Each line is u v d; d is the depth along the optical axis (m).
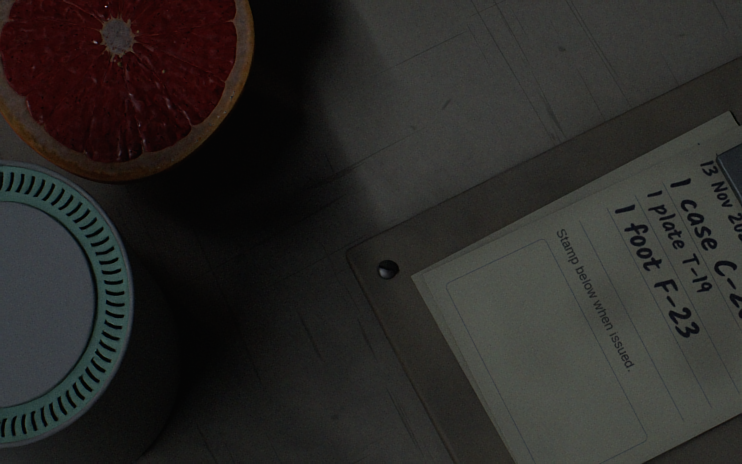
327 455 0.685
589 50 0.745
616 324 0.702
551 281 0.702
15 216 0.571
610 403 0.693
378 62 0.730
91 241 0.575
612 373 0.696
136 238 0.695
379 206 0.714
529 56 0.741
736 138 0.729
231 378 0.687
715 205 0.721
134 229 0.696
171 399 0.670
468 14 0.741
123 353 0.564
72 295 0.568
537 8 0.747
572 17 0.748
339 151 0.718
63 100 0.651
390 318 0.691
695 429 0.696
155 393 0.635
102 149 0.653
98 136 0.653
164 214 0.699
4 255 0.567
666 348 0.702
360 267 0.695
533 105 0.735
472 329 0.692
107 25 0.658
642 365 0.699
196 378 0.685
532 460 0.683
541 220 0.708
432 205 0.718
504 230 0.706
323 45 0.728
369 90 0.726
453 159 0.724
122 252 0.573
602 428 0.690
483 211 0.708
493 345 0.692
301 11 0.730
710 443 0.698
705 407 0.699
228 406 0.684
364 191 0.715
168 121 0.660
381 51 0.731
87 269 0.571
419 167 0.721
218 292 0.695
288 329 0.696
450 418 0.685
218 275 0.697
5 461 0.581
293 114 0.718
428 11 0.739
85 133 0.652
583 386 0.693
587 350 0.697
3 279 0.565
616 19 0.751
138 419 0.627
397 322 0.691
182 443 0.677
